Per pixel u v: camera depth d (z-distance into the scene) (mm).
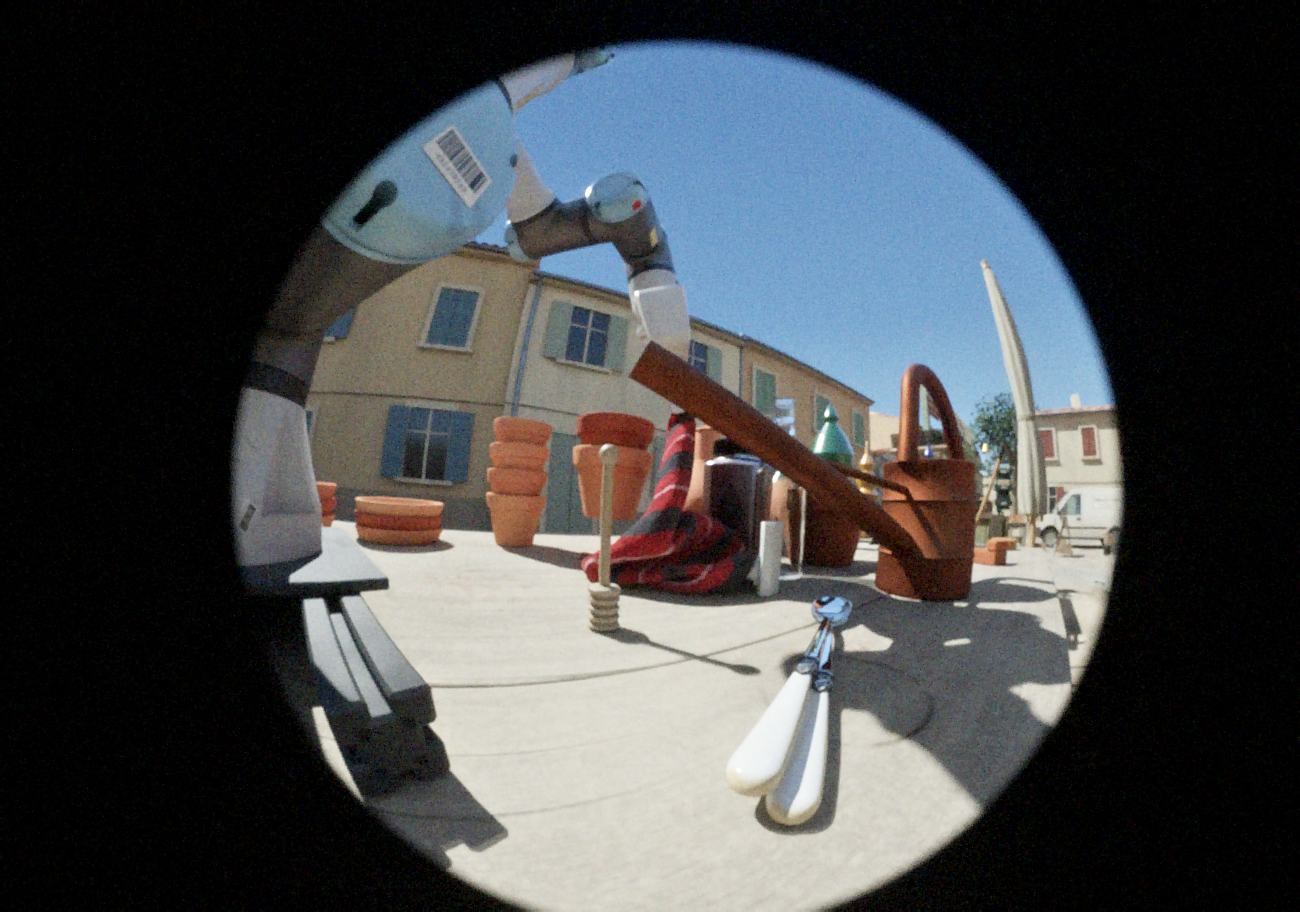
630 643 171
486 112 53
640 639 178
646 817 57
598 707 107
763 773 58
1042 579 251
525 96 86
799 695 94
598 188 248
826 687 108
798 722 80
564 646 158
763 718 83
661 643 175
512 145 73
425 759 50
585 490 496
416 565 262
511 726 86
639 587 296
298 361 91
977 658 122
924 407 1768
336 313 83
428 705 55
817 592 296
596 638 174
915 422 269
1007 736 57
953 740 69
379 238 50
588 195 251
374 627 74
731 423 193
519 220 263
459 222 68
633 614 221
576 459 496
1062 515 5485
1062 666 77
